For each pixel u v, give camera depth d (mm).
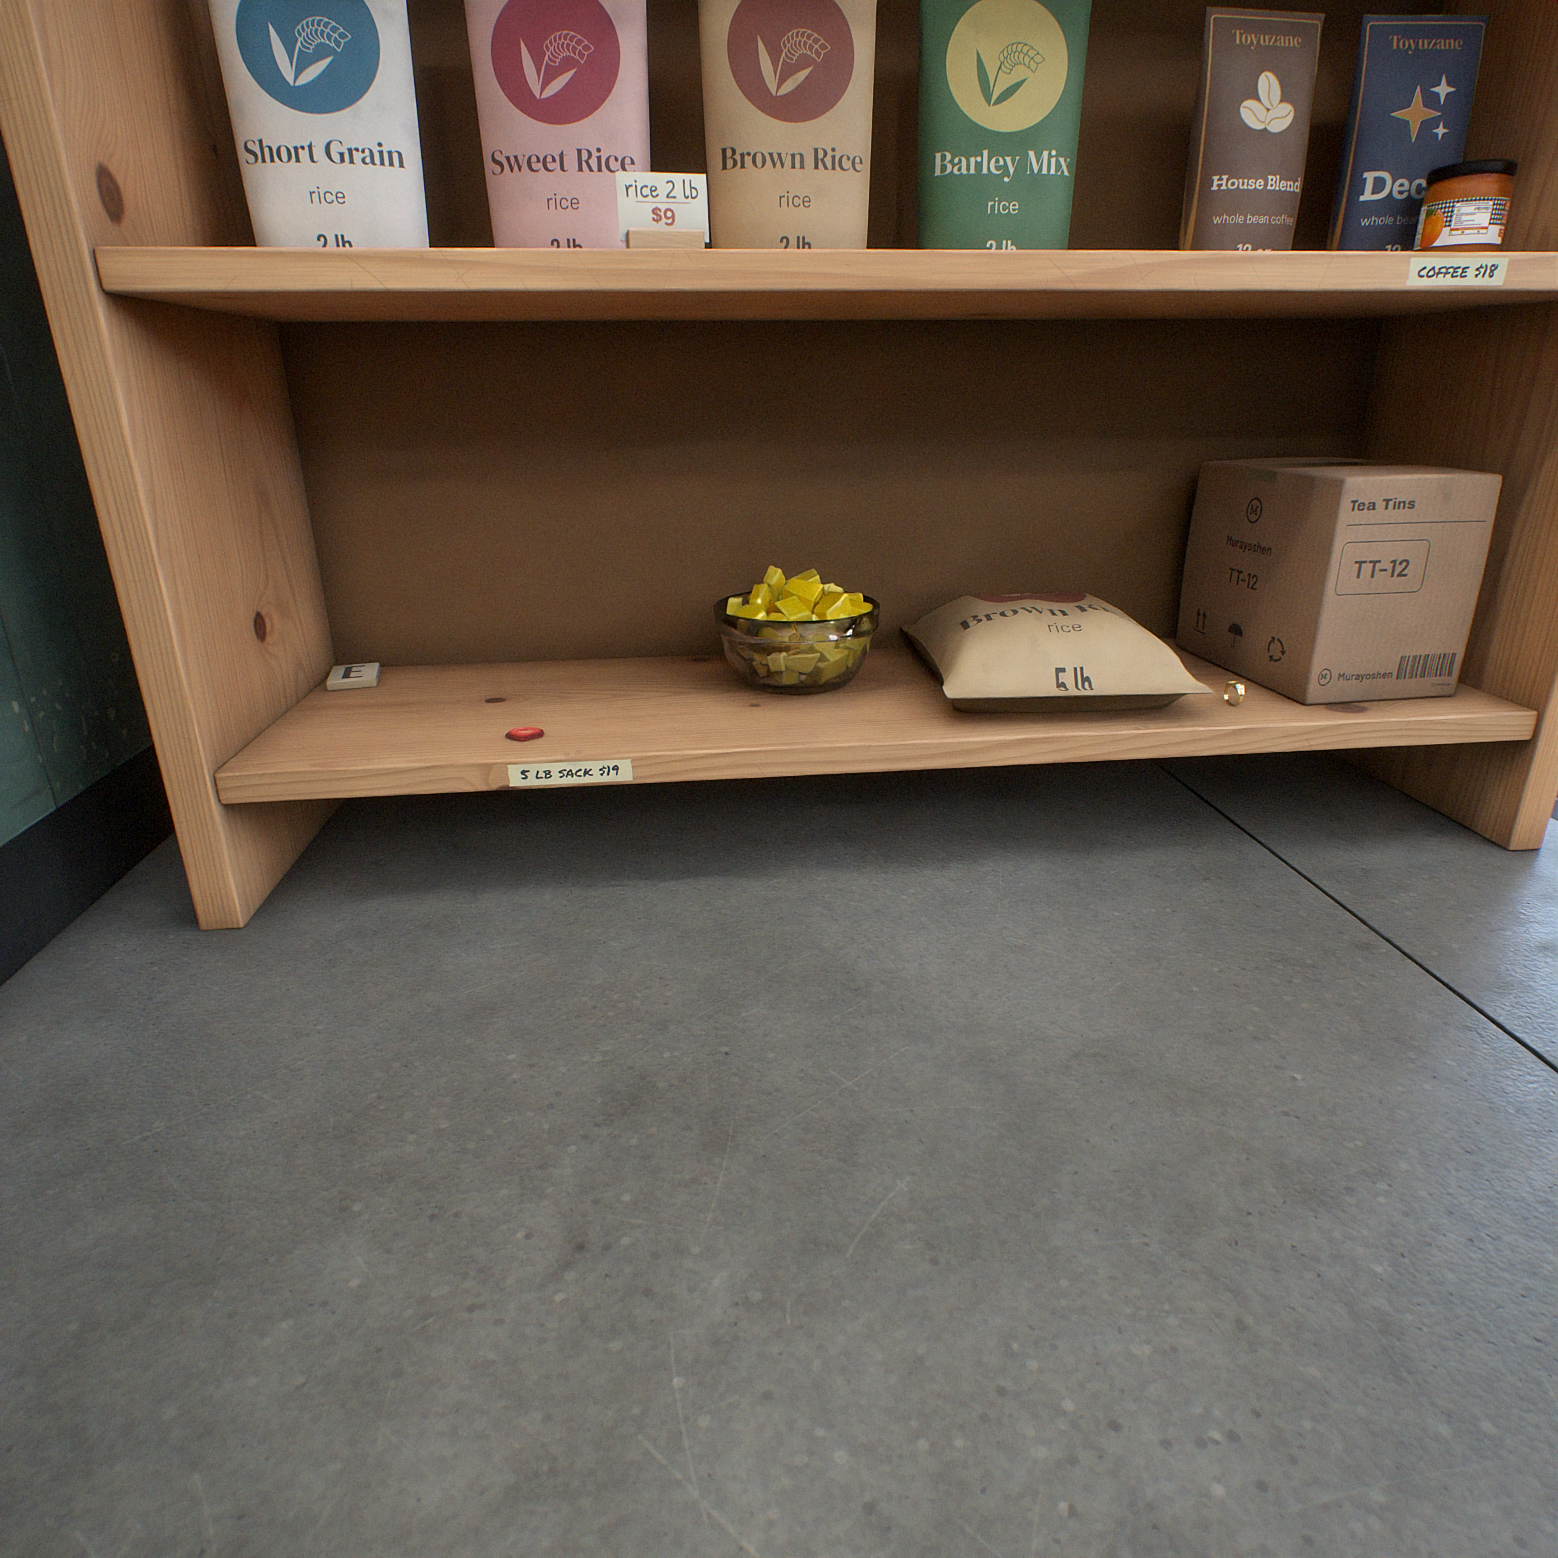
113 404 696
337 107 784
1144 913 855
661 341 1022
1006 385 1074
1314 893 886
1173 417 1106
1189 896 883
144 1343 476
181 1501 408
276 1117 624
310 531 1043
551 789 1135
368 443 1025
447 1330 481
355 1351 471
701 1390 451
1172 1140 598
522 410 1030
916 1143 597
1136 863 945
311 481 1032
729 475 1076
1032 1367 460
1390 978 758
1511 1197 553
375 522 1053
